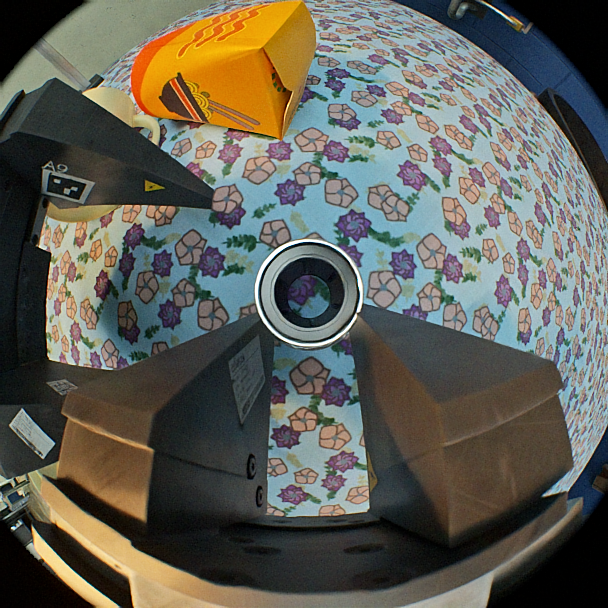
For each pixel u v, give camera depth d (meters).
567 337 0.129
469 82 0.136
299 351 0.144
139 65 0.075
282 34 0.066
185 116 0.125
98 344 0.154
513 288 0.136
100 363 0.153
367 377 0.068
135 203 0.086
